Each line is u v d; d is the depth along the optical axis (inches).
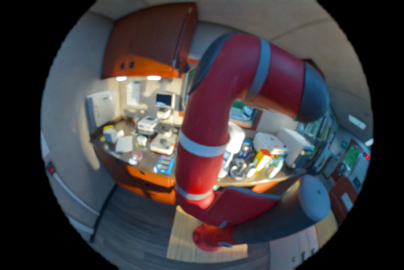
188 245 8.58
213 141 4.83
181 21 14.14
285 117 40.09
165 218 29.31
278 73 2.81
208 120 4.23
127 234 12.00
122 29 11.20
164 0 8.09
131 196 32.39
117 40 12.99
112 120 31.65
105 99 22.41
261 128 42.67
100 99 19.67
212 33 25.06
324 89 2.00
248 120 42.11
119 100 34.82
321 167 57.11
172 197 31.11
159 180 24.14
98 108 19.58
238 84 3.52
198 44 27.30
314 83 2.20
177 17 13.27
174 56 19.48
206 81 3.67
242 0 7.57
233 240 4.33
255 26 17.89
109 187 25.83
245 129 42.76
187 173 5.86
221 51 3.18
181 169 6.12
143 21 11.95
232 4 10.30
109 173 27.07
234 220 5.35
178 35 16.30
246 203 4.08
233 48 2.96
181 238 9.95
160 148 26.36
